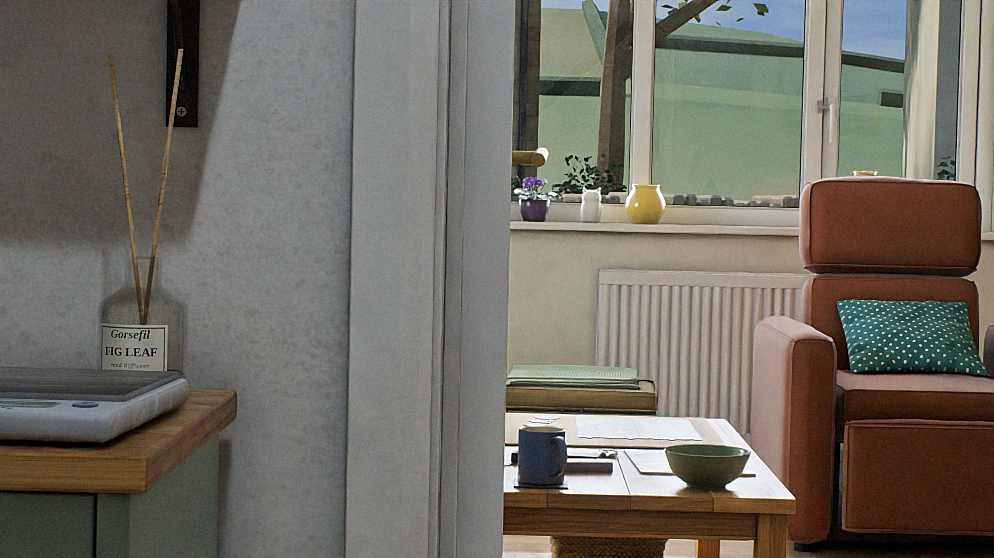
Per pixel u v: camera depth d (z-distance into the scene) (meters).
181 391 1.176
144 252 1.336
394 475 1.325
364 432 1.324
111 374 1.167
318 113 1.330
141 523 1.050
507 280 1.457
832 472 5.038
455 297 1.375
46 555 1.020
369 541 1.328
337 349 1.338
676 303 6.188
